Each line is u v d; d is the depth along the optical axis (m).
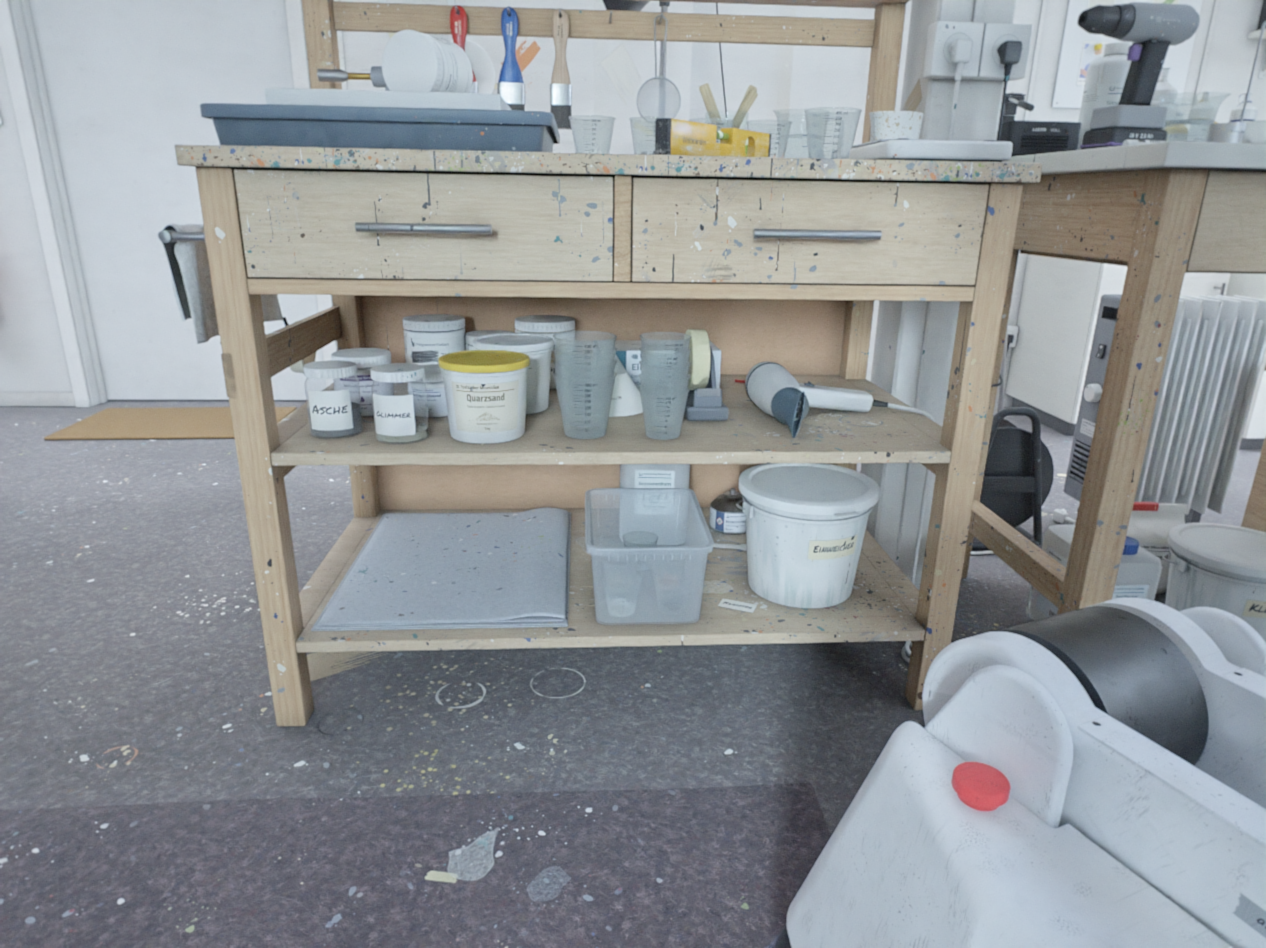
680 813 1.131
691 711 1.359
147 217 3.078
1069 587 1.375
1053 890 0.531
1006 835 0.577
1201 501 2.063
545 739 1.282
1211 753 0.669
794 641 1.311
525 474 1.786
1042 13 2.978
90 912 0.959
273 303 1.402
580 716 1.341
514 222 1.079
